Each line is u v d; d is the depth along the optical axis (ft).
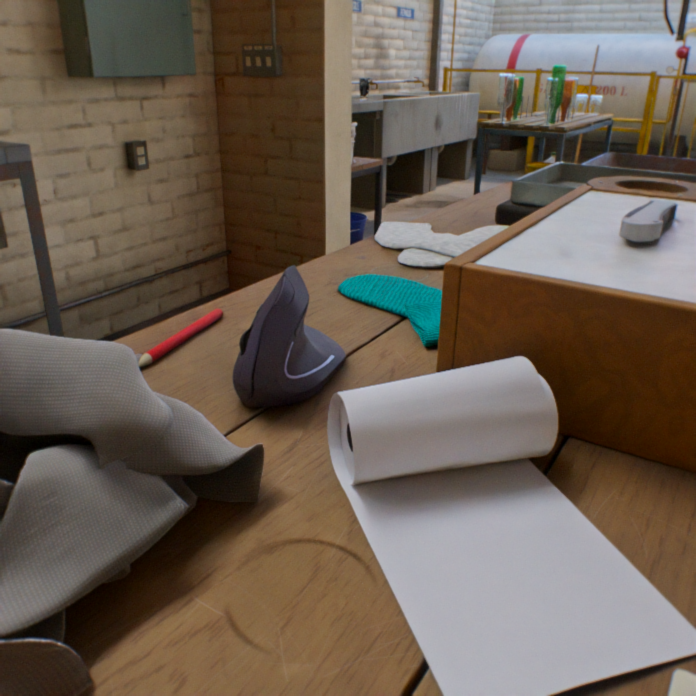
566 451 1.219
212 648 0.802
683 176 3.099
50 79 7.259
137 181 8.619
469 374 1.126
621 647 0.794
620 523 1.027
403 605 0.864
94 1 6.960
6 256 7.313
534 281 1.195
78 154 7.769
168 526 0.891
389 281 2.107
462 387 1.102
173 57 8.043
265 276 10.114
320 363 1.460
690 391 1.106
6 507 0.859
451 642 0.805
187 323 1.799
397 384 1.109
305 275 2.211
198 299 10.170
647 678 0.764
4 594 0.774
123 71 7.481
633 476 1.146
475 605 0.859
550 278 1.196
